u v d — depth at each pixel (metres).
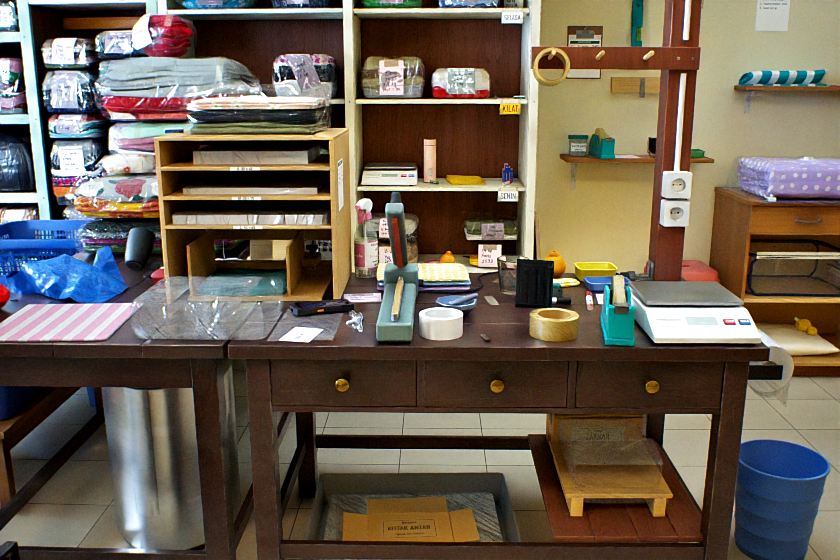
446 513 2.359
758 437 2.964
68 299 2.149
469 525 2.279
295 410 1.847
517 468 2.739
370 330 1.882
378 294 2.193
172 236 2.116
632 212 3.824
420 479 2.502
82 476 2.677
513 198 3.457
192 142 2.286
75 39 3.351
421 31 3.624
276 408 1.847
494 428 3.054
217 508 1.920
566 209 3.827
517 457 2.819
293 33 3.638
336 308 2.014
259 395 1.836
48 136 3.479
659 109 2.279
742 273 3.441
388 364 1.815
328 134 2.073
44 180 3.462
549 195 3.813
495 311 2.034
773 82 3.577
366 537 2.234
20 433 2.482
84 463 2.768
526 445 2.515
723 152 3.746
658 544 1.929
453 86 3.367
